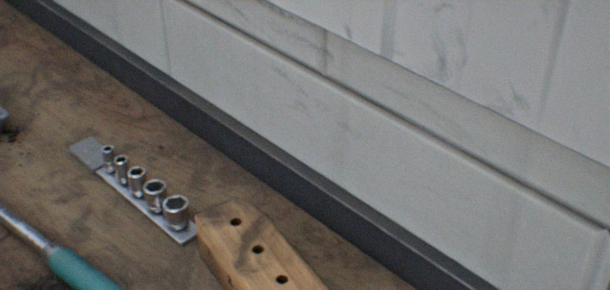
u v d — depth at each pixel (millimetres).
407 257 758
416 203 745
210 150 958
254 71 857
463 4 573
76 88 1073
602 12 493
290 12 765
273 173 880
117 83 1083
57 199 881
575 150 554
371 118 741
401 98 698
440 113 669
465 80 603
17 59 1136
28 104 1040
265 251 732
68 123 1004
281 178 871
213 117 929
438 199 719
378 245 786
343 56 733
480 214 686
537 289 672
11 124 1002
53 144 967
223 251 732
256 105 884
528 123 575
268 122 880
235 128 909
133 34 1038
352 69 731
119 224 848
